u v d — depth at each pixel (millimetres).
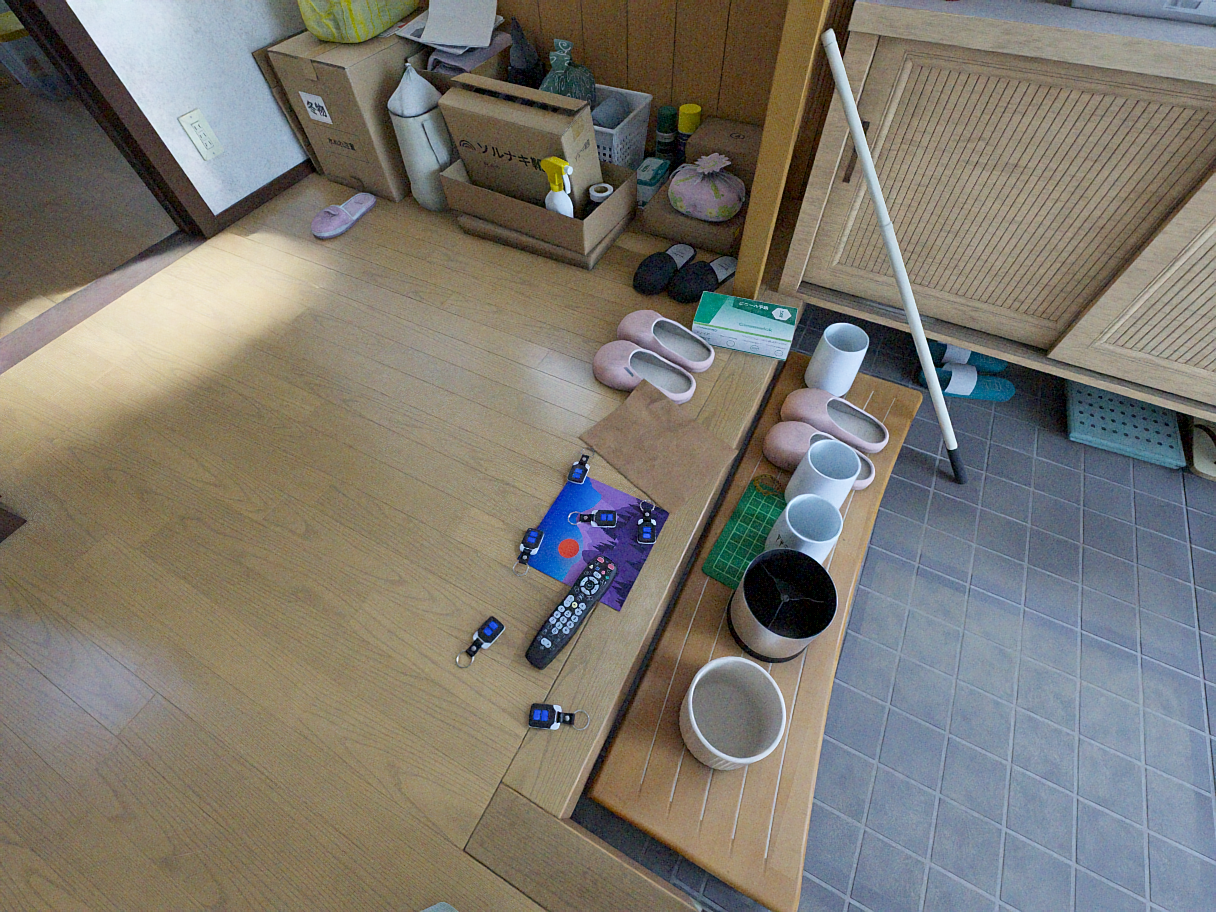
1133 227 996
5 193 1822
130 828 770
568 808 818
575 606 912
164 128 1434
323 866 740
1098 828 956
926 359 1195
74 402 1254
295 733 837
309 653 908
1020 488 1363
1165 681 1093
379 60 1473
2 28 2077
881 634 1163
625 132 1544
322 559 1007
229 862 745
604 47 1596
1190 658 1117
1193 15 804
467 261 1529
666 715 962
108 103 1308
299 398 1243
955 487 1369
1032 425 1478
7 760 824
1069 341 1170
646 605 941
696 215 1464
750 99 1517
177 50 1397
